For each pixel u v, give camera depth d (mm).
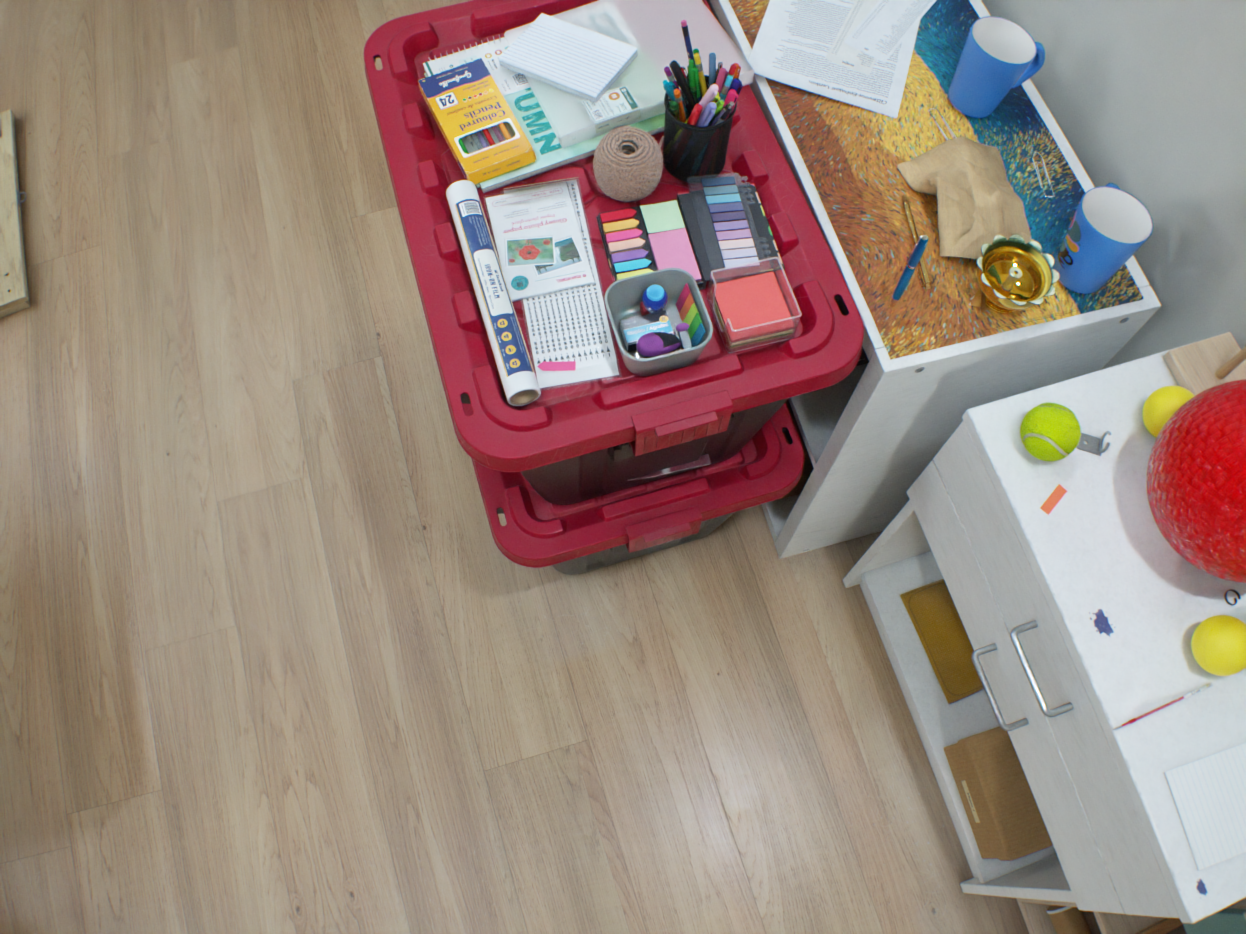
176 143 2149
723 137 1126
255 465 1841
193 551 1772
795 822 1605
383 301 1986
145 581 1747
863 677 1703
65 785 1598
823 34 1300
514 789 1620
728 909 1550
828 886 1565
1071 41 1269
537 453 1033
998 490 1064
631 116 1190
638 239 1137
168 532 1785
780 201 1164
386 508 1812
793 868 1576
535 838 1590
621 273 1131
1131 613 995
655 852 1584
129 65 2249
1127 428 1080
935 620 1635
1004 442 1070
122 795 1596
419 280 1113
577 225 1153
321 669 1692
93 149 2144
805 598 1757
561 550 1381
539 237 1145
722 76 1079
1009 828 1399
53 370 1916
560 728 1661
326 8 2320
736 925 1540
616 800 1616
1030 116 1253
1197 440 899
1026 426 1034
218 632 1713
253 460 1845
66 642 1698
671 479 1440
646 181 1137
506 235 1146
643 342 1048
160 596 1736
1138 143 1204
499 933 1529
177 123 2173
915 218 1180
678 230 1143
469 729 1658
